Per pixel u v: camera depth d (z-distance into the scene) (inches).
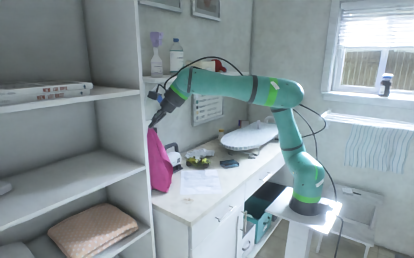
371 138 63.75
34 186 33.76
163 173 47.85
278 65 88.80
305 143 89.77
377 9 71.10
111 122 44.00
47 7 36.87
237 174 57.28
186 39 64.10
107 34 38.71
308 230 46.91
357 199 75.83
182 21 61.72
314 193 44.51
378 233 81.90
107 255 38.19
